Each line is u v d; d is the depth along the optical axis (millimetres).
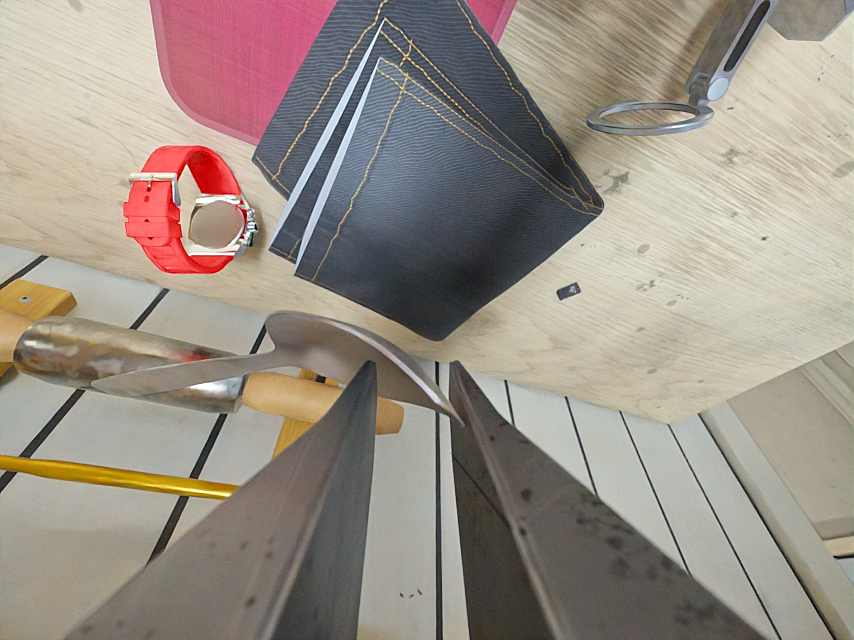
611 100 196
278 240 266
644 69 185
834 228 253
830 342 349
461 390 75
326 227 250
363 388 75
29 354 191
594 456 404
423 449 322
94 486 215
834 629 373
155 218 175
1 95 200
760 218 248
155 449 240
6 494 198
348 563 60
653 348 362
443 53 173
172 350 216
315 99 191
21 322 200
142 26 176
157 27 173
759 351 362
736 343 353
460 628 243
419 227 247
